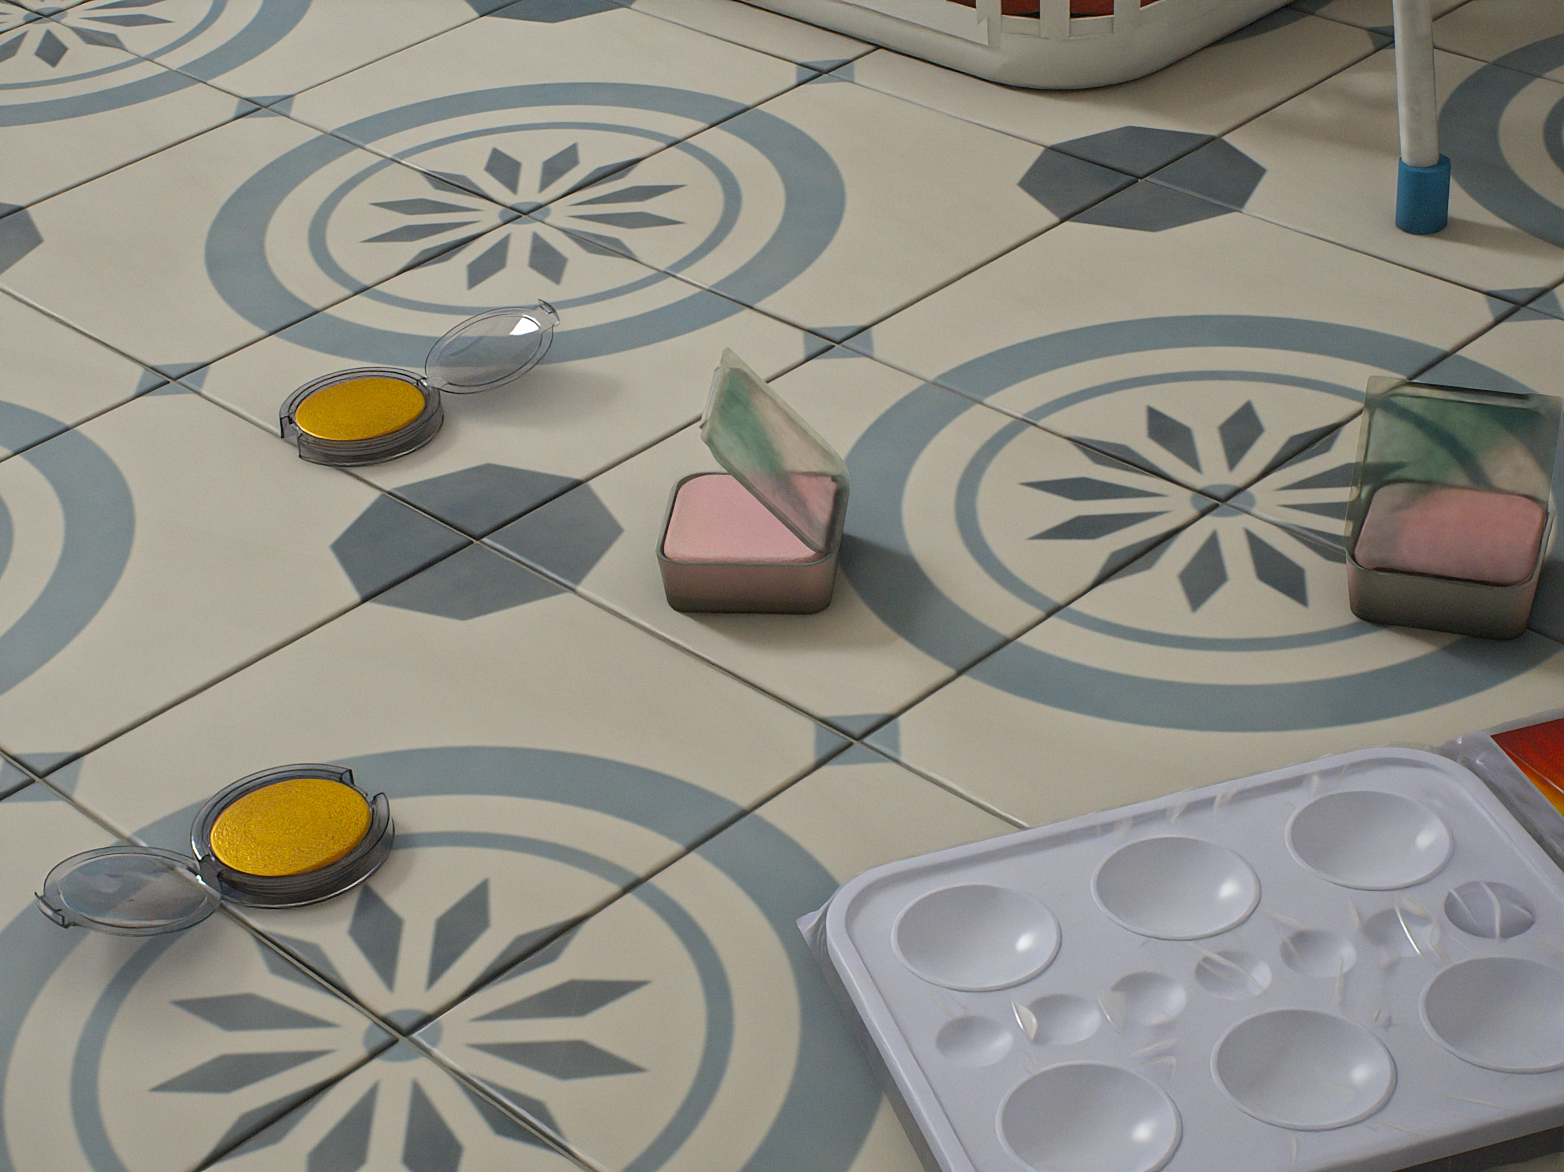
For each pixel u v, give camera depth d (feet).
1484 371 3.972
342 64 5.166
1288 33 4.960
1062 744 3.348
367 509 3.897
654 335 4.240
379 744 3.451
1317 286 4.208
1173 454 3.855
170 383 4.231
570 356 4.206
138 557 3.841
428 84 5.058
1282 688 3.406
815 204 4.555
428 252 4.520
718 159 4.717
